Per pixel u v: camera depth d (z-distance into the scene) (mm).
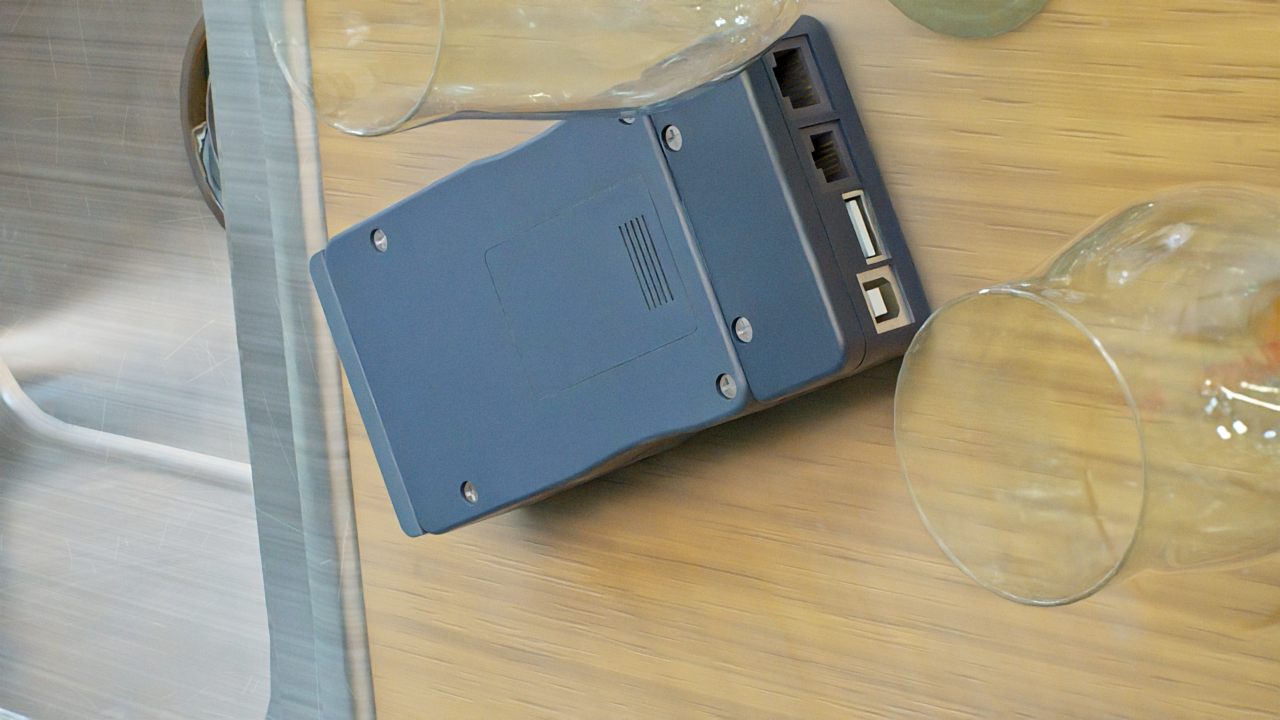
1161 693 637
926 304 654
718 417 664
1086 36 617
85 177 1157
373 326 734
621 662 748
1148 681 639
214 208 1104
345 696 818
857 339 639
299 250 792
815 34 656
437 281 716
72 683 960
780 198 640
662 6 694
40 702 948
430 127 755
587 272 682
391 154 767
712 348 661
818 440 689
